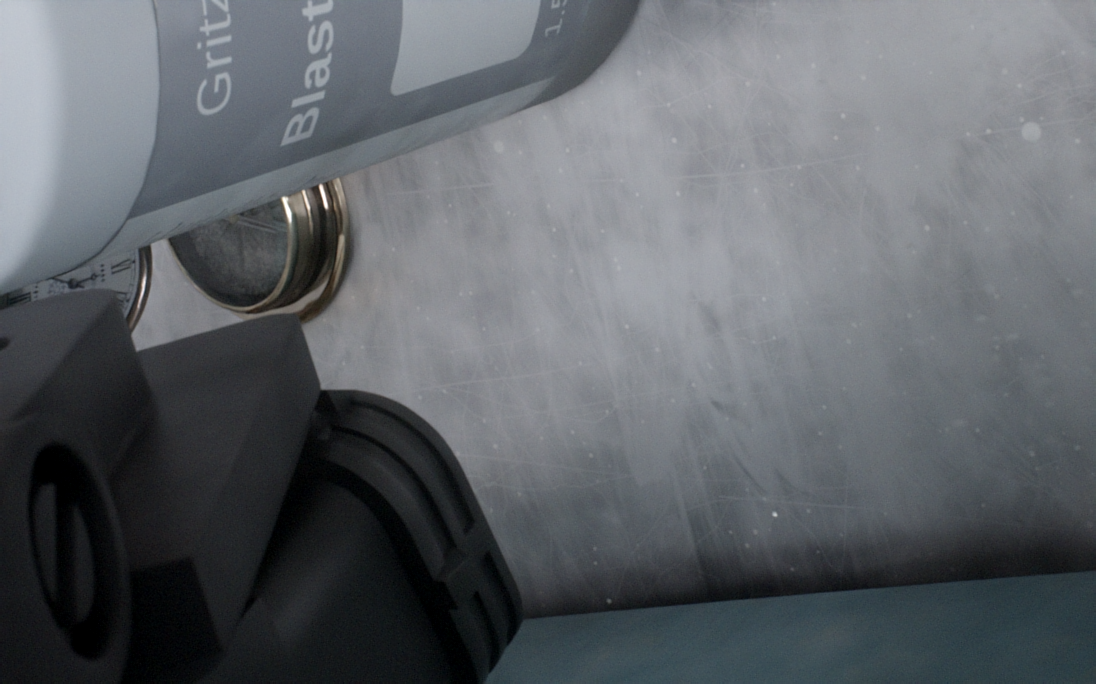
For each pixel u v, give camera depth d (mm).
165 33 272
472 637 122
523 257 431
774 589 412
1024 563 372
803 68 373
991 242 358
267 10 289
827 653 348
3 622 67
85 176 269
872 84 365
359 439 119
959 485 377
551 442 441
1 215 264
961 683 313
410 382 464
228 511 91
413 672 120
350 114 319
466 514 123
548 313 431
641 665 377
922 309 371
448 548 121
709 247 398
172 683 86
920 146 362
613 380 424
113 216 283
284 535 114
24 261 274
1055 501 365
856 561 397
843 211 376
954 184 360
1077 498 362
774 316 393
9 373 97
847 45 366
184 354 118
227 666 104
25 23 253
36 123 258
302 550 113
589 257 419
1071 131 343
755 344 398
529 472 448
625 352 420
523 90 373
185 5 275
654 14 391
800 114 376
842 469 393
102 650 77
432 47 329
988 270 360
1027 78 345
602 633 406
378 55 316
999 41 347
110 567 81
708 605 400
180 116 279
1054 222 349
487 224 435
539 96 388
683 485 420
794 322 390
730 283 398
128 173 277
